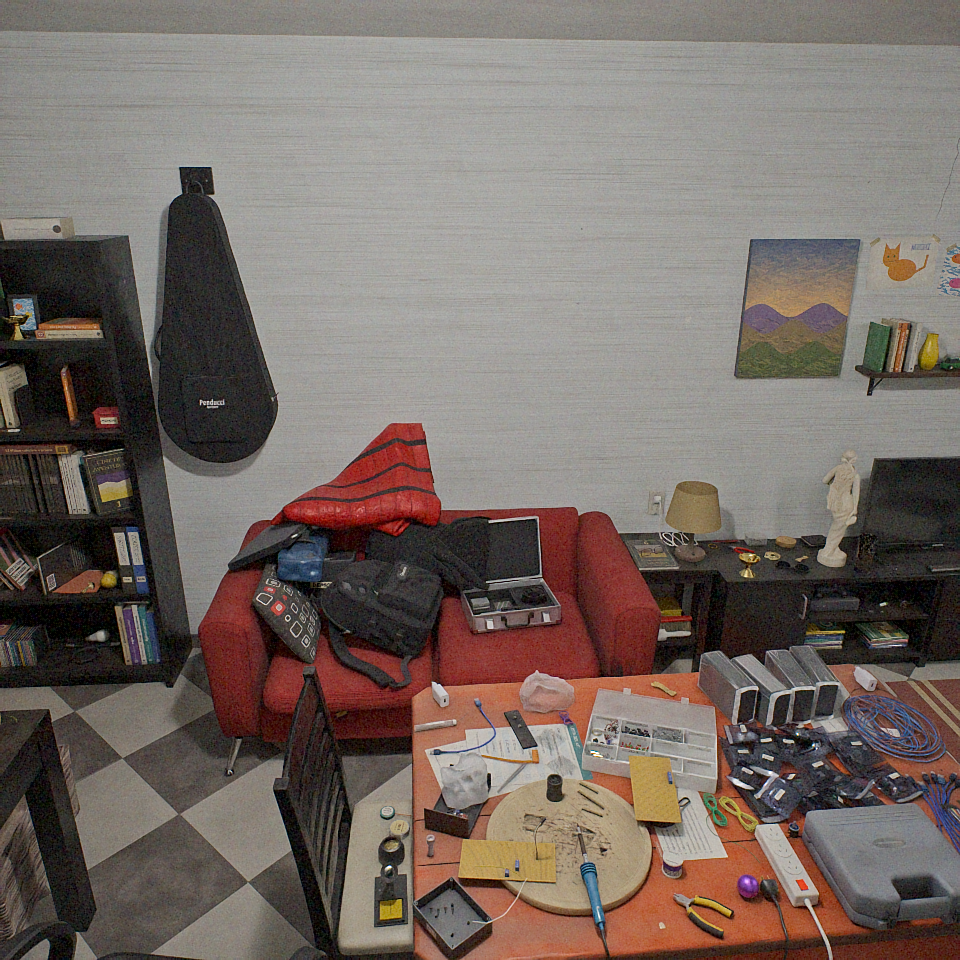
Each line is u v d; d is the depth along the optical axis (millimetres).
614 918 1527
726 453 3557
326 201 3053
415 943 1480
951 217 3245
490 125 2996
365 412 3370
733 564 3466
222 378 3101
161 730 3161
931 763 1937
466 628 3109
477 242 3148
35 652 3398
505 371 3348
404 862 1980
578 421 3452
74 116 2887
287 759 1694
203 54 2844
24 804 2713
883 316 3377
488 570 3307
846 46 2984
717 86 3003
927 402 3536
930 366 3356
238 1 2308
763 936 1491
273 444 3392
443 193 3073
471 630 3072
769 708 2032
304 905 2399
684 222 3177
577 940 1482
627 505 3616
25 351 3163
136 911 2378
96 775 2921
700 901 1550
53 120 2887
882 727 2065
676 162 3092
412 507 3129
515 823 1727
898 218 3231
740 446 3550
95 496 3100
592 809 1766
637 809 1737
